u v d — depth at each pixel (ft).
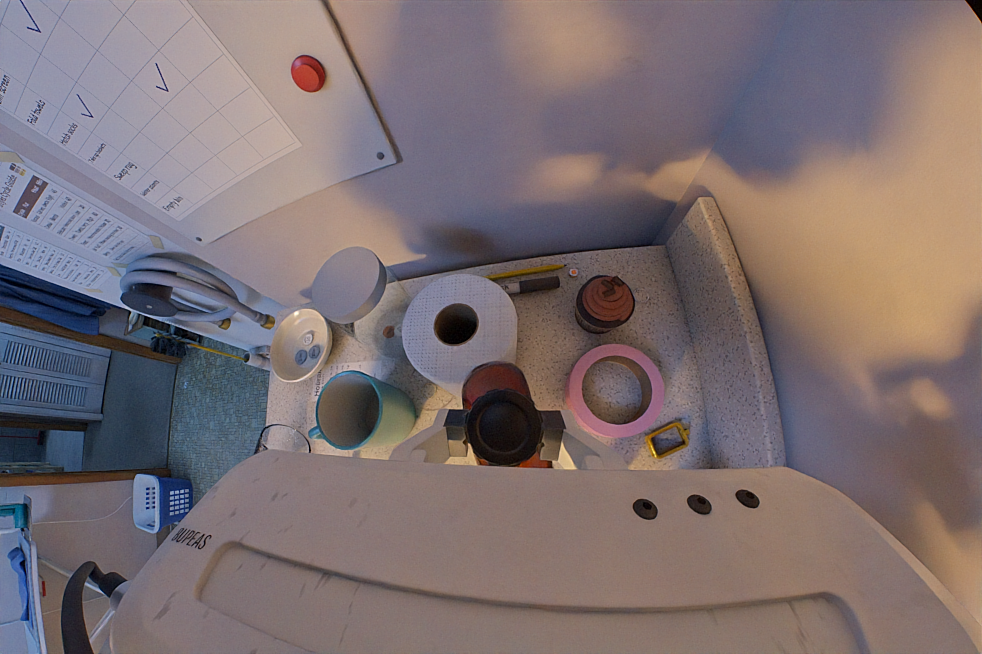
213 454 5.178
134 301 1.122
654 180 0.805
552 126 0.658
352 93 0.538
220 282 1.354
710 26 0.339
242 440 4.984
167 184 0.671
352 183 0.844
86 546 3.603
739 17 0.302
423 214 1.018
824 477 0.439
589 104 0.582
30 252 0.840
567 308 1.012
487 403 0.335
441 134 0.692
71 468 7.844
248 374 5.208
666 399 0.872
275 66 0.443
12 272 2.421
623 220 1.022
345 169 0.763
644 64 0.457
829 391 0.428
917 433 0.248
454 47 0.464
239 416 5.103
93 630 3.014
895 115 0.180
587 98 0.566
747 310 0.616
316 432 0.893
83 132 0.425
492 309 0.744
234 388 5.269
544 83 0.540
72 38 0.240
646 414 0.815
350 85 0.518
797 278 0.477
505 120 0.649
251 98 0.500
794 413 0.528
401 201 0.945
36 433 9.641
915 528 0.236
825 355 0.432
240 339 2.415
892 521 0.278
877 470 0.318
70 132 0.409
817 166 0.352
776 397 0.567
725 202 0.654
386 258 1.285
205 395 5.530
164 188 0.682
